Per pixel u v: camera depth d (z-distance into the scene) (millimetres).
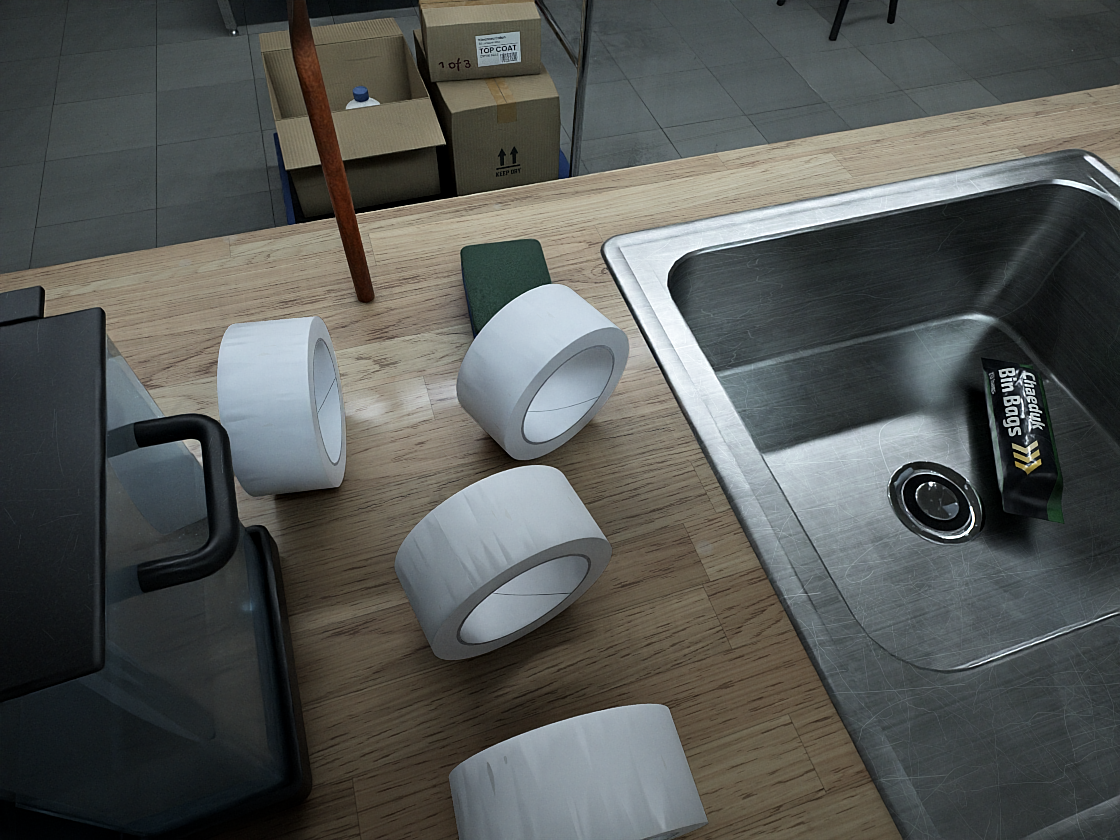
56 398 240
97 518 215
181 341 540
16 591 201
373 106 1578
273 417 392
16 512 215
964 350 796
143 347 535
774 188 678
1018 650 425
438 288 583
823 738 393
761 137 2310
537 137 1720
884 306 770
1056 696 408
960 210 690
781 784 378
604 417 514
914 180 688
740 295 681
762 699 403
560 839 269
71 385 243
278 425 393
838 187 683
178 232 1941
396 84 1851
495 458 490
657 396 527
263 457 399
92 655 192
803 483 686
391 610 425
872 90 2504
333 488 472
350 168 1677
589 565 388
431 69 1635
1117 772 386
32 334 256
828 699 405
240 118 2261
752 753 387
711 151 2254
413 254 606
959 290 793
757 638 424
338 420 483
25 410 236
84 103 2276
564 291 448
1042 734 396
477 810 291
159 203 2008
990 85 2554
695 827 314
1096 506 684
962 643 601
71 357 250
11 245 1886
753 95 2455
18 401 238
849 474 694
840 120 2385
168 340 540
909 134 740
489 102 1620
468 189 1772
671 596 437
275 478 411
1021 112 773
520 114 1657
